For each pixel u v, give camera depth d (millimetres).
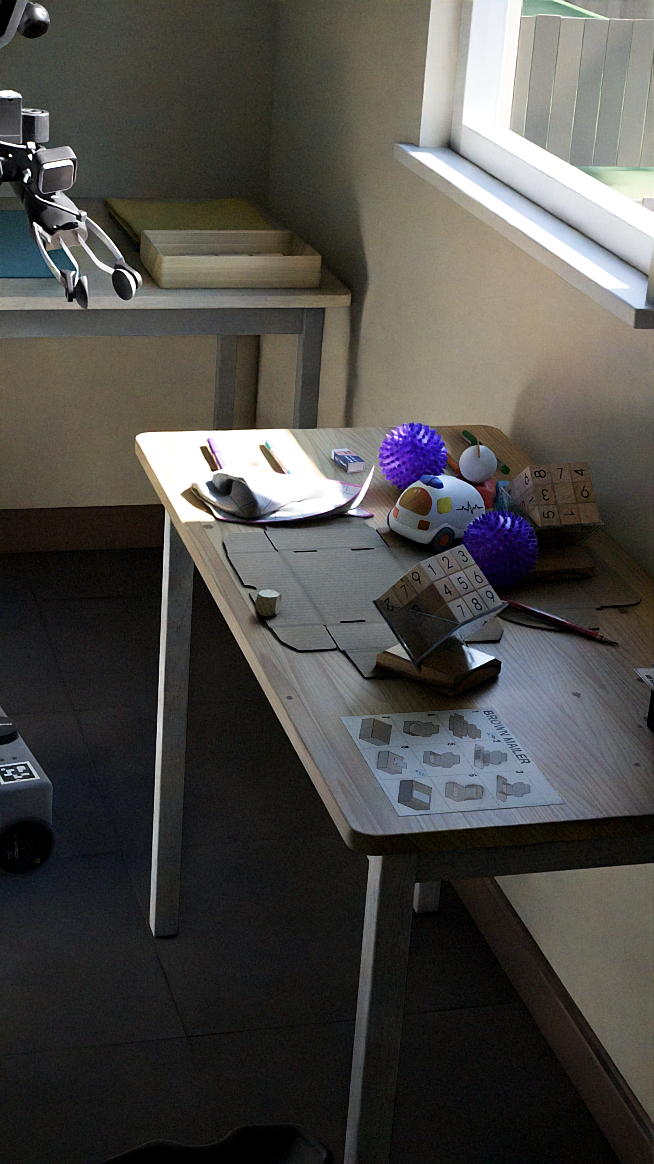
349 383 3695
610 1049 2668
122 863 3220
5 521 4329
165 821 2951
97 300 3418
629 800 1912
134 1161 2462
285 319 3566
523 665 2174
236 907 3123
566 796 1912
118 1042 2789
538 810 1883
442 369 3197
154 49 4038
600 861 1954
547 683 2137
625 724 2060
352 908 3142
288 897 3159
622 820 1885
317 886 3195
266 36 4085
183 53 4055
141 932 3043
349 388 3697
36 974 2925
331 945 3043
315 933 3071
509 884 3006
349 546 2447
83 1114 2642
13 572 4263
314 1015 2877
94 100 4046
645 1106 2568
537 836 1867
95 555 4377
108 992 2896
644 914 2546
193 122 4114
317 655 2164
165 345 4281
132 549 4421
